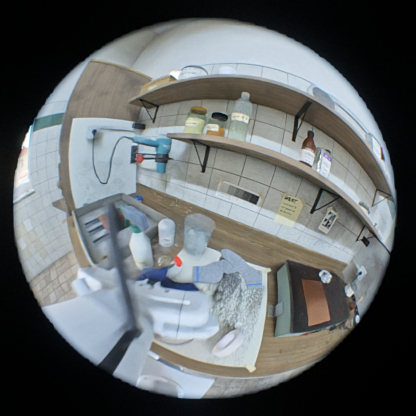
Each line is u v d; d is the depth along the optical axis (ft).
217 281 1.119
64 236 2.002
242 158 1.587
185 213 2.327
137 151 2.327
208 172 1.897
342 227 1.002
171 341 0.418
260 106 1.114
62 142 0.529
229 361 0.250
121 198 2.239
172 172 2.194
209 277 1.154
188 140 1.357
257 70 0.714
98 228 1.210
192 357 0.294
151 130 2.035
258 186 1.635
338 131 0.444
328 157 0.714
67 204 1.088
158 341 0.383
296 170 0.970
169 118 1.773
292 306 0.536
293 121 0.985
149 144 1.387
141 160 1.084
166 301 0.328
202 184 2.022
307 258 1.500
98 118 0.951
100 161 1.511
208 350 0.378
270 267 1.407
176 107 1.623
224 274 1.237
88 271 0.263
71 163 0.875
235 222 1.940
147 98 1.276
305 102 0.493
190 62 0.969
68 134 0.578
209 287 1.041
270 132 1.245
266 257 1.610
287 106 0.798
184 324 0.227
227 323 0.659
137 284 0.398
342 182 0.845
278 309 0.693
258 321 0.650
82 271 0.216
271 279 1.195
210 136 1.061
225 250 1.628
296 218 1.492
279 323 0.513
